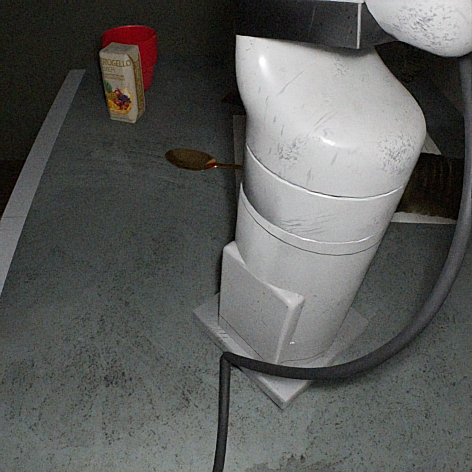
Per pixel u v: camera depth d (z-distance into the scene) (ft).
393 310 1.227
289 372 0.799
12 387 0.963
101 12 4.853
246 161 0.715
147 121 1.849
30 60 5.178
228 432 0.945
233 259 0.867
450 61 2.620
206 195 1.525
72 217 1.397
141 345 1.088
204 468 0.881
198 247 1.347
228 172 1.629
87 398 0.970
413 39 0.443
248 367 0.904
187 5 4.916
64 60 5.251
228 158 1.693
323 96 0.583
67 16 4.827
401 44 3.288
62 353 1.047
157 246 1.337
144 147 1.707
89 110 1.890
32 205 1.423
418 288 1.292
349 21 0.450
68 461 0.856
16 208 1.421
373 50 0.686
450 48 0.424
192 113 1.921
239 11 0.534
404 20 0.416
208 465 0.886
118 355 1.061
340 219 0.655
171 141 1.750
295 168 0.611
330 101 0.582
